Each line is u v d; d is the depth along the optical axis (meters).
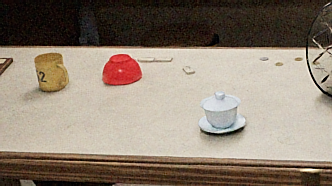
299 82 2.633
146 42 3.919
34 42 4.376
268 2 4.601
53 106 2.604
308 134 2.338
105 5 4.779
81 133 2.435
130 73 2.705
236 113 2.370
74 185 2.849
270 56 2.825
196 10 4.693
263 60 2.799
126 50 2.956
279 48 2.879
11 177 2.360
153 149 2.324
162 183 2.280
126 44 4.850
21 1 4.233
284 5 4.591
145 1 4.727
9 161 2.342
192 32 3.979
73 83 2.743
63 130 2.459
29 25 4.319
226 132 2.372
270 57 2.817
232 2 4.637
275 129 2.376
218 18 4.688
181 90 2.641
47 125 2.494
